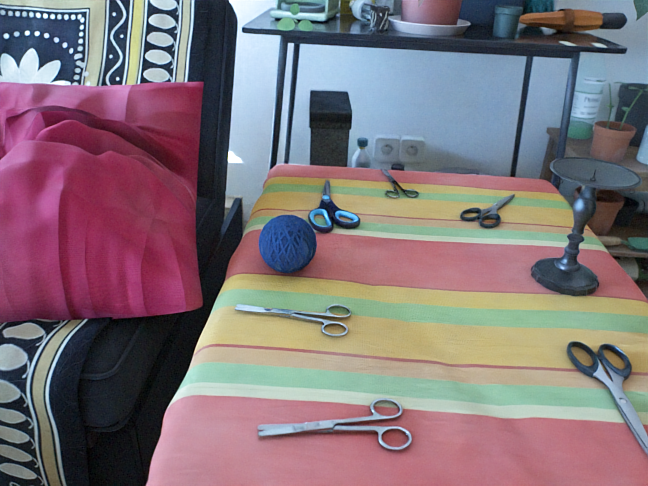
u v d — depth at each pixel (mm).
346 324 674
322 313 680
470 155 1770
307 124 1750
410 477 481
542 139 1733
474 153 1766
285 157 1651
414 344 650
